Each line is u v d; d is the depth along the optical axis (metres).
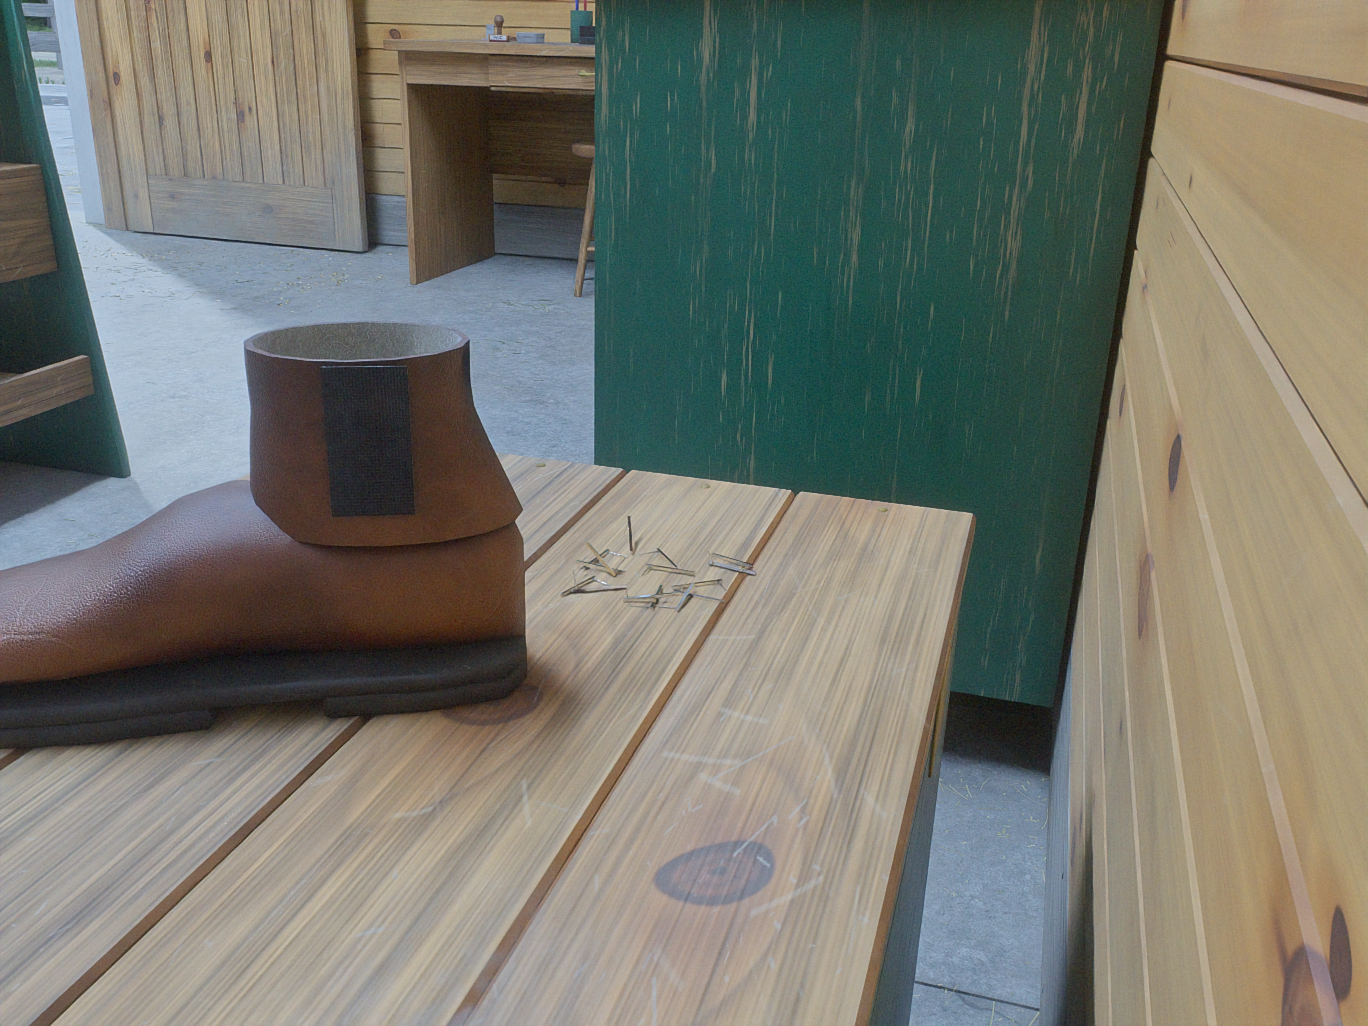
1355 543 0.286
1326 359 0.339
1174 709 0.533
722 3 1.235
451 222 4.240
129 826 0.501
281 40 4.383
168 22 4.505
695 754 0.562
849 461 1.361
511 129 4.390
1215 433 0.523
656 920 0.457
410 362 0.536
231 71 4.488
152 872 0.475
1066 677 1.375
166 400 2.777
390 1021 0.407
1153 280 0.941
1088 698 1.021
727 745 0.570
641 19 1.264
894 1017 0.719
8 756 0.547
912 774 0.552
